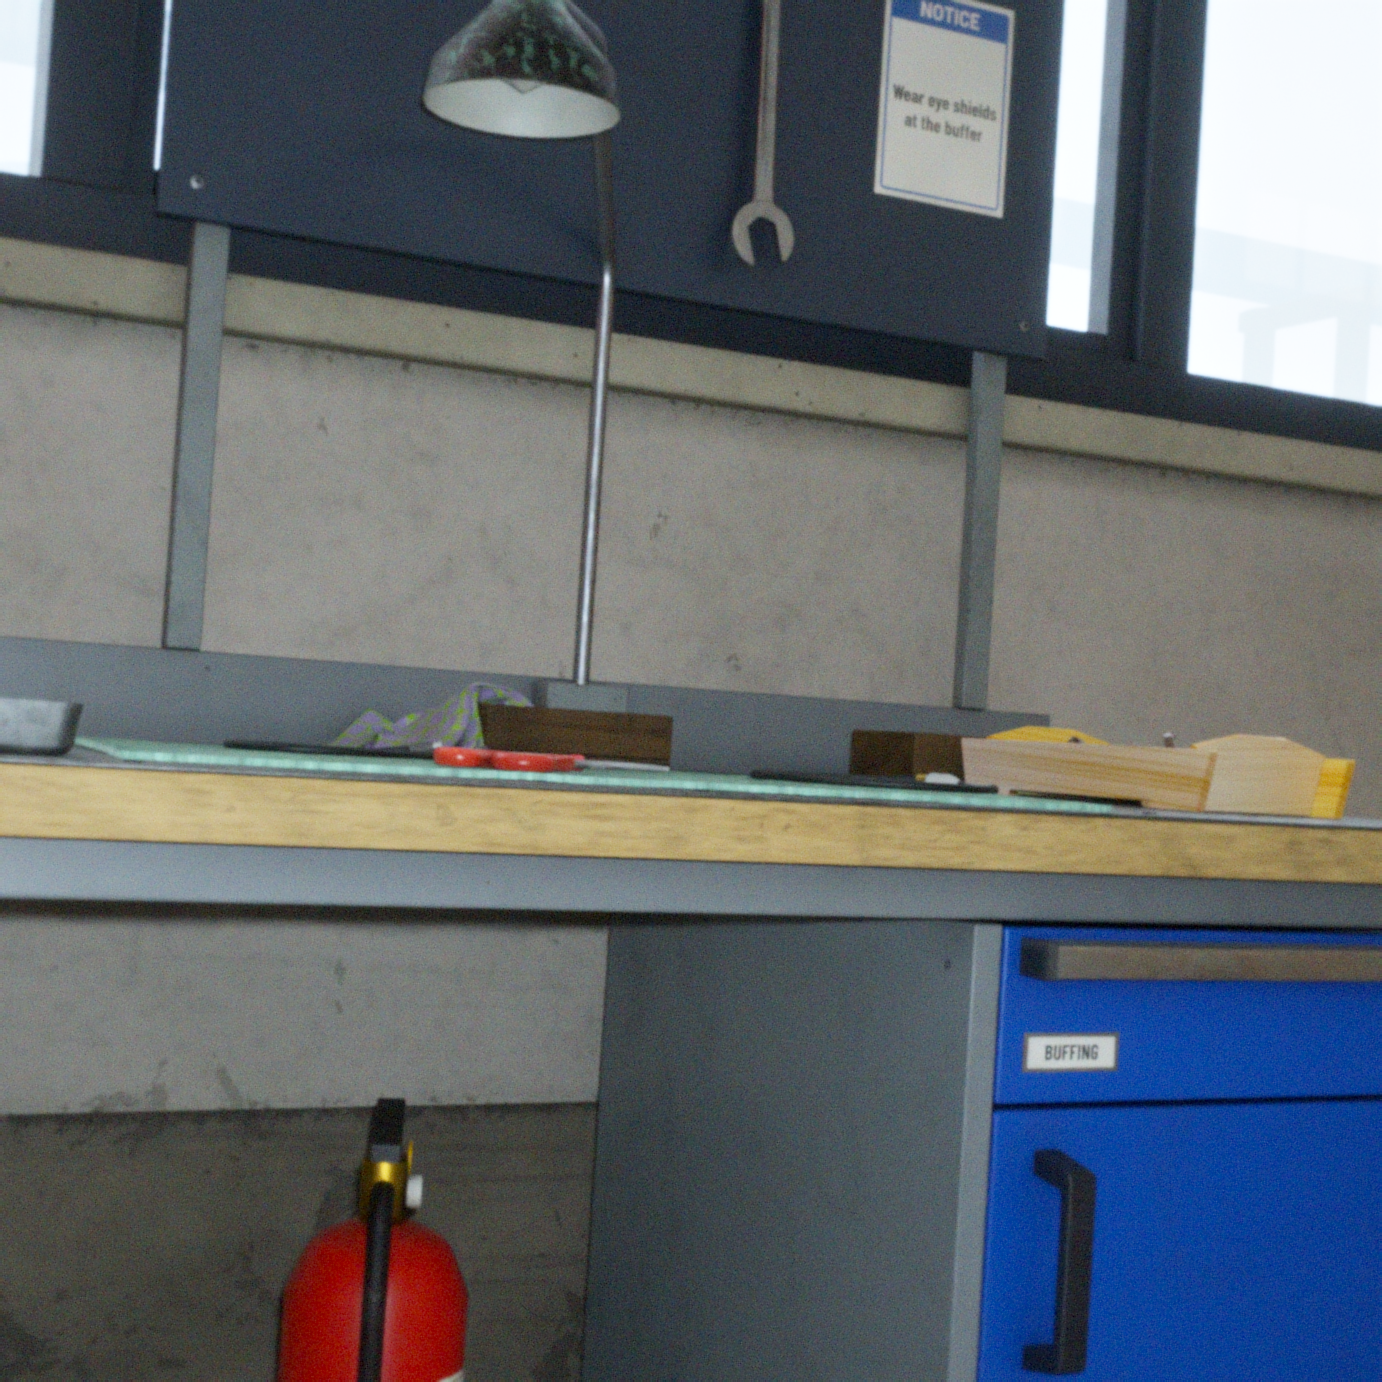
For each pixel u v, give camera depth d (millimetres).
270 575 1881
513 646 1984
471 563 1965
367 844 1153
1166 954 1405
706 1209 1680
